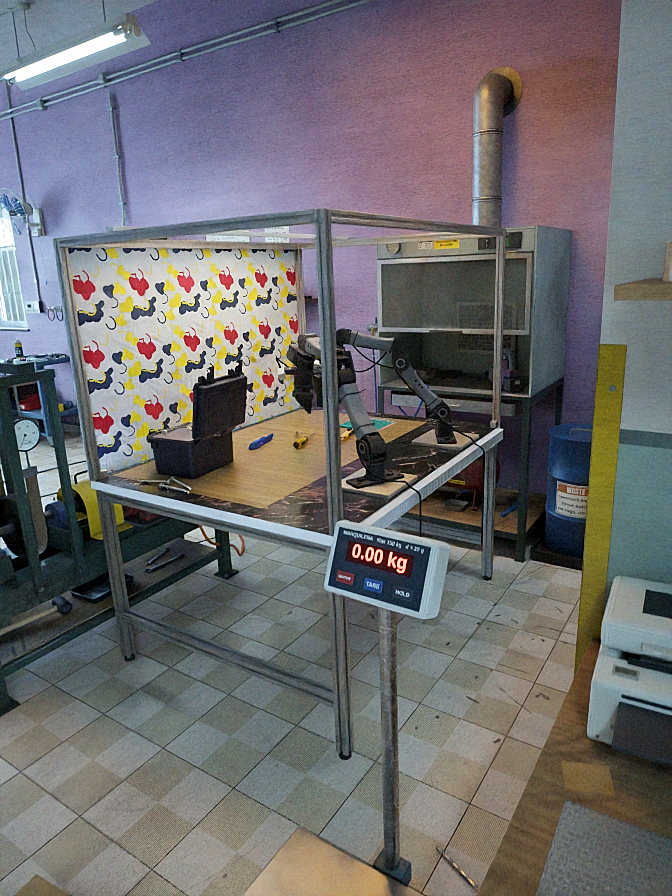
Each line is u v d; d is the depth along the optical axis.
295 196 4.023
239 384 2.205
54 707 2.158
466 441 2.458
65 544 2.414
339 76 3.648
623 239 0.918
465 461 2.332
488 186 3.122
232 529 1.886
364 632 2.542
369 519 1.774
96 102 4.824
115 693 2.222
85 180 5.117
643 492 0.991
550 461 3.059
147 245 2.279
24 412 5.651
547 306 2.924
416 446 2.470
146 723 2.065
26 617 2.475
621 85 0.870
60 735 2.021
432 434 2.582
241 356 2.831
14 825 1.683
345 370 2.096
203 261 2.565
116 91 4.676
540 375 2.957
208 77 4.172
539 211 3.219
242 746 1.948
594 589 1.074
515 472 3.651
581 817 0.734
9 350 6.419
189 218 4.580
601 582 1.064
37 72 3.643
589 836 0.708
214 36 4.064
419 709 2.082
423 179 3.522
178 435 2.212
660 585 0.954
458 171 3.400
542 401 3.458
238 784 1.800
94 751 1.947
